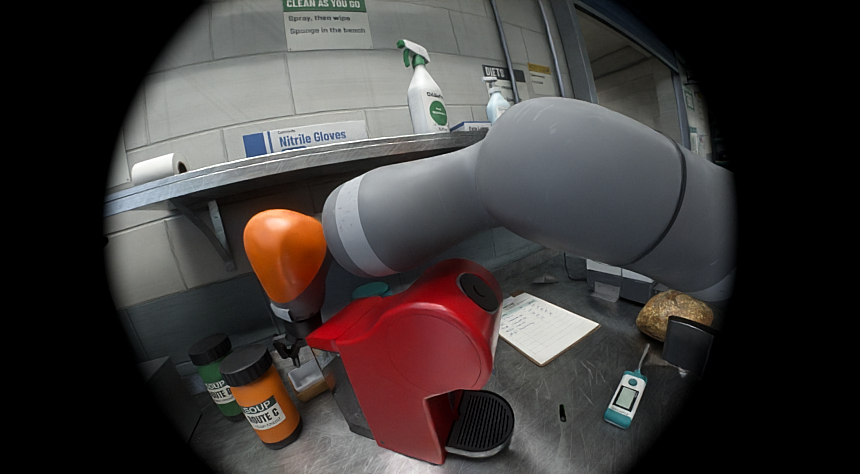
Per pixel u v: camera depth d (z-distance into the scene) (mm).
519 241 972
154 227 467
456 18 767
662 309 415
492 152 166
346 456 339
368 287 605
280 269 319
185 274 508
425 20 719
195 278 520
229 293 560
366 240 240
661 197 115
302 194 622
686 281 159
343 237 250
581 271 847
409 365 269
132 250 443
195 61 464
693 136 2341
